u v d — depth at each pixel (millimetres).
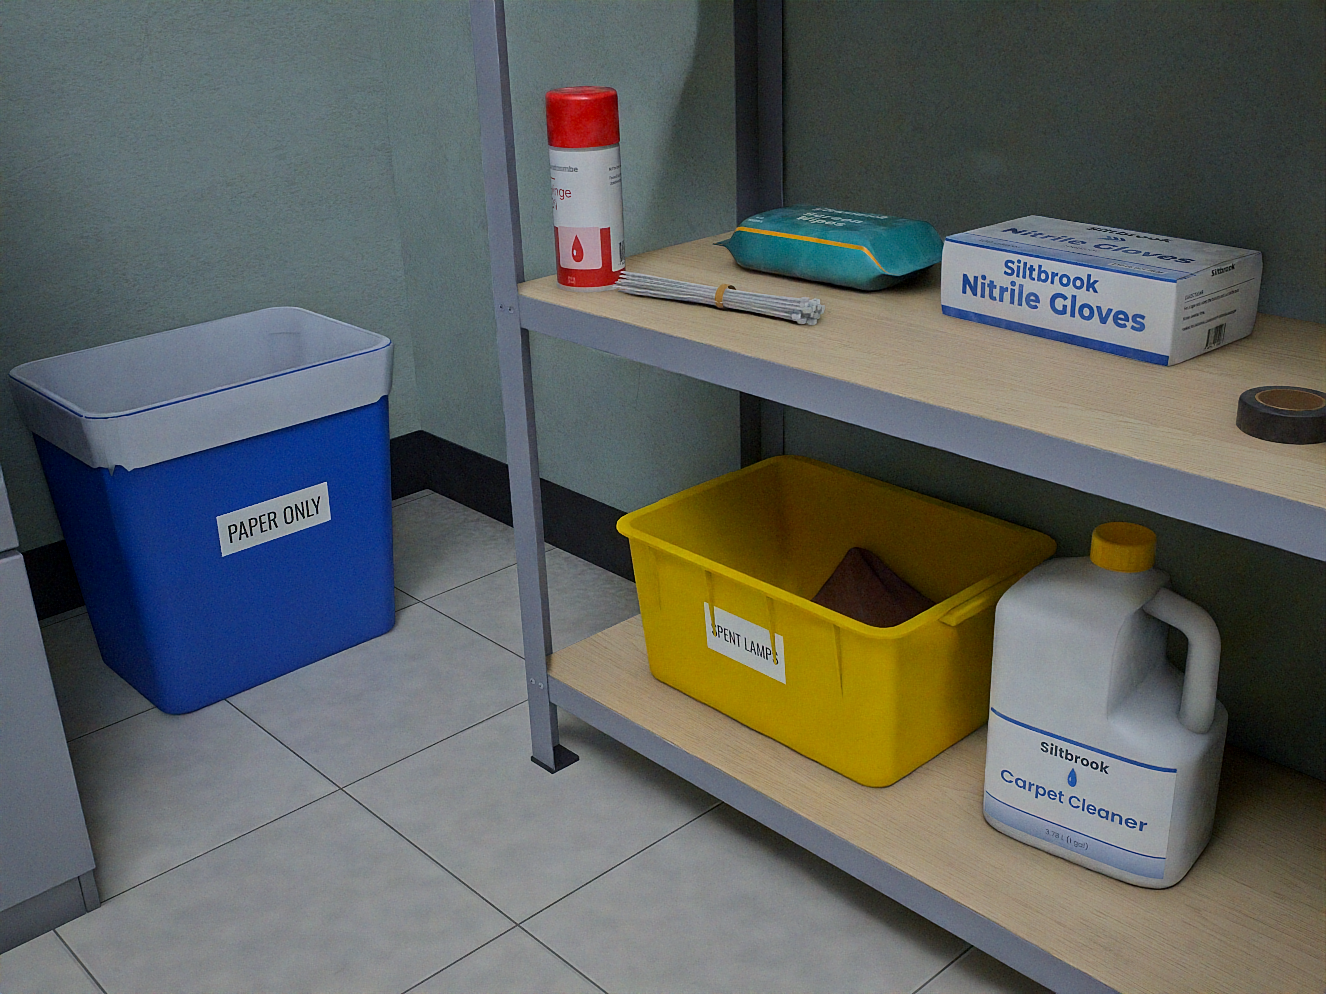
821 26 1399
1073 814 1111
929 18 1304
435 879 1333
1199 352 1040
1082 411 941
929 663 1208
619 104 1651
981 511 1429
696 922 1263
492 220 1280
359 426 1659
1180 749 1054
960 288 1145
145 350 1717
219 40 1825
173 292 1872
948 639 1217
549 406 1933
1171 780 1053
